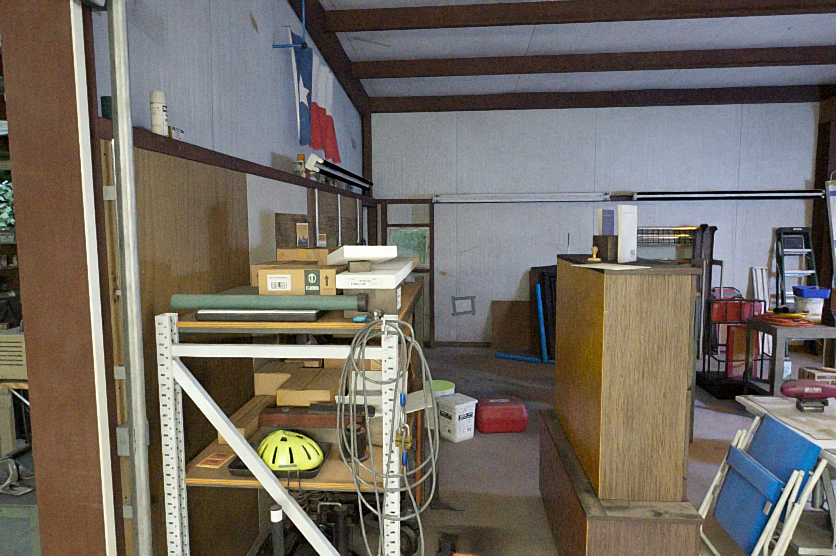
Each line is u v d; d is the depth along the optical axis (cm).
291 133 456.7
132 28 234.6
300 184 410.9
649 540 229.6
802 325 507.5
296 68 436.0
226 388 280.6
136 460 191.0
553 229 799.5
